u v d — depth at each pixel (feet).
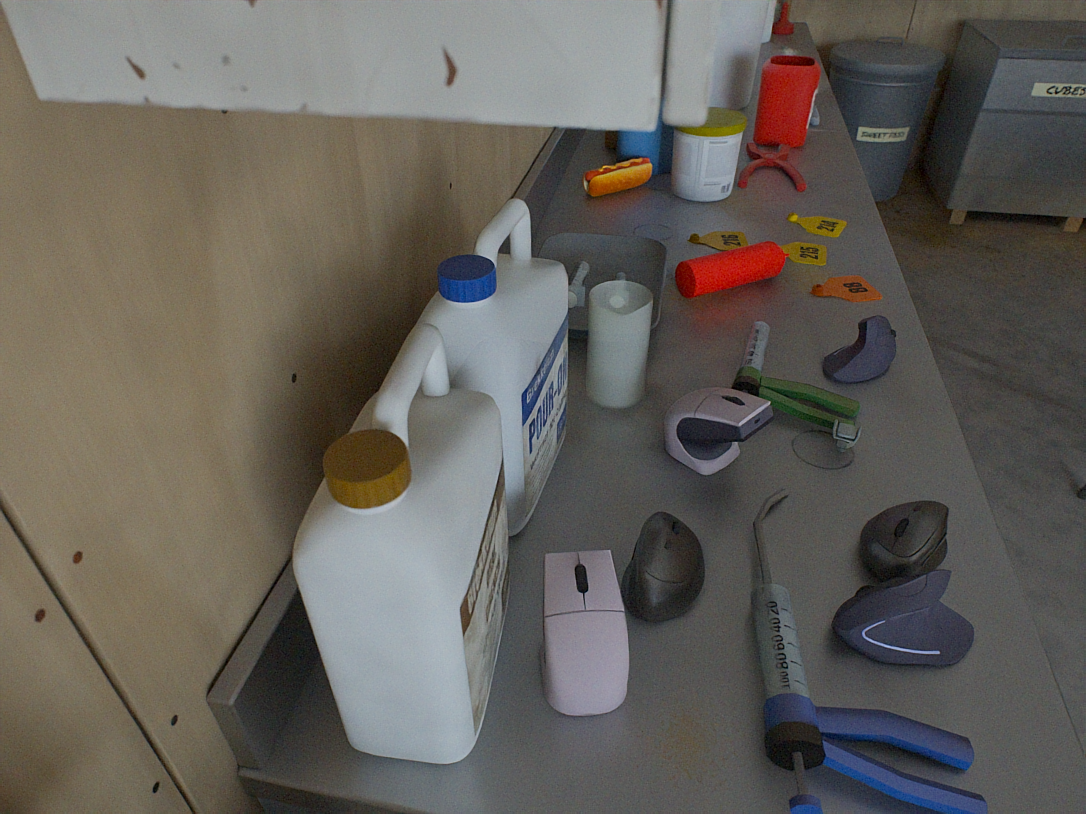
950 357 8.398
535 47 0.871
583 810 1.717
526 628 2.116
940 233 10.973
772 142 5.325
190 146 1.402
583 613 1.840
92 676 1.310
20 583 1.137
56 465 1.178
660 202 4.569
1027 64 9.827
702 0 0.809
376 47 0.909
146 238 1.316
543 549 2.351
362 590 1.403
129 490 1.348
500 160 3.624
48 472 1.165
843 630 2.001
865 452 2.696
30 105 1.059
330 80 0.946
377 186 2.251
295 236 1.815
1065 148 10.317
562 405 2.575
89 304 1.206
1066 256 10.342
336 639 1.516
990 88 10.079
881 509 2.468
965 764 1.752
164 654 1.502
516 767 1.799
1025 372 8.144
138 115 1.264
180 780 1.615
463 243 3.183
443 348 1.741
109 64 0.997
